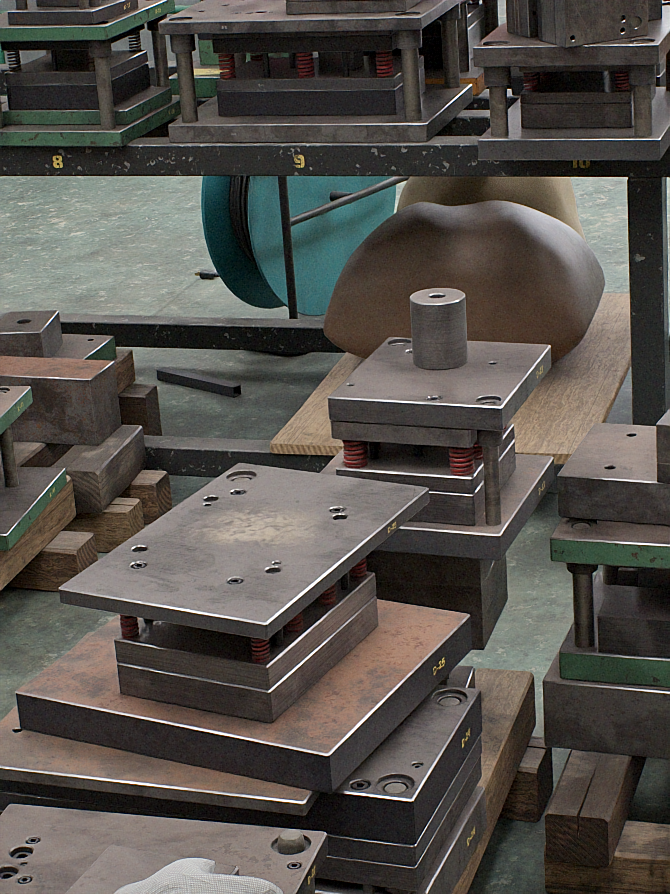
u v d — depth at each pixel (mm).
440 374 2151
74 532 3091
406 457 2154
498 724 2305
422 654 1920
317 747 1769
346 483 1985
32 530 2997
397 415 2089
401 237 3415
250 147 3093
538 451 3135
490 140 2873
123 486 3228
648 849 2191
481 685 2395
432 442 2088
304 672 1857
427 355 2162
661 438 2154
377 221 4262
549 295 3330
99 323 3986
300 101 3111
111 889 1451
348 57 3129
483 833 2182
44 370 3245
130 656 1864
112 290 4547
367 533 1868
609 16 2792
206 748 1819
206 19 3064
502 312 3356
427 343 2157
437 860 1883
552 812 2162
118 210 5223
